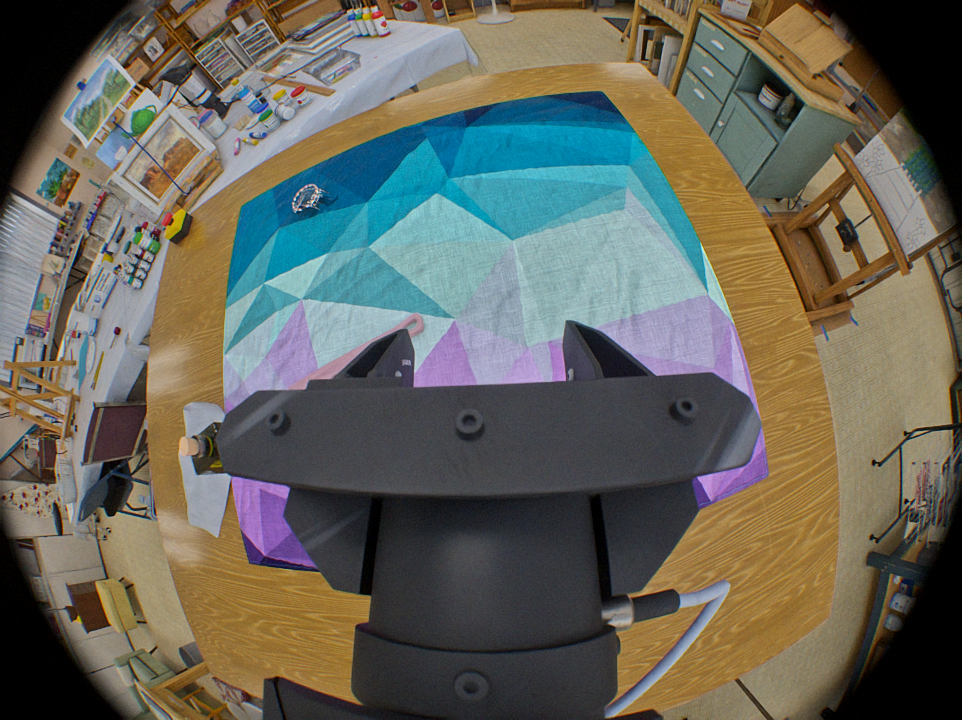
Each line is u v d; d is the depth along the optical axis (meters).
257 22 1.424
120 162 0.509
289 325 0.480
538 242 0.439
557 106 0.494
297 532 0.070
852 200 1.083
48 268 1.421
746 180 1.055
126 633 1.293
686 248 0.402
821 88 0.432
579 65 0.521
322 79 0.876
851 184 0.646
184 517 0.453
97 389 0.811
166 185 0.719
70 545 1.140
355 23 0.860
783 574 0.276
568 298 0.416
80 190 1.722
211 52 1.453
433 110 0.539
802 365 0.337
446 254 0.457
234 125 0.941
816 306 1.001
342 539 0.069
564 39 1.715
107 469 0.933
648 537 0.063
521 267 0.435
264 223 0.549
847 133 0.517
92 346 0.876
